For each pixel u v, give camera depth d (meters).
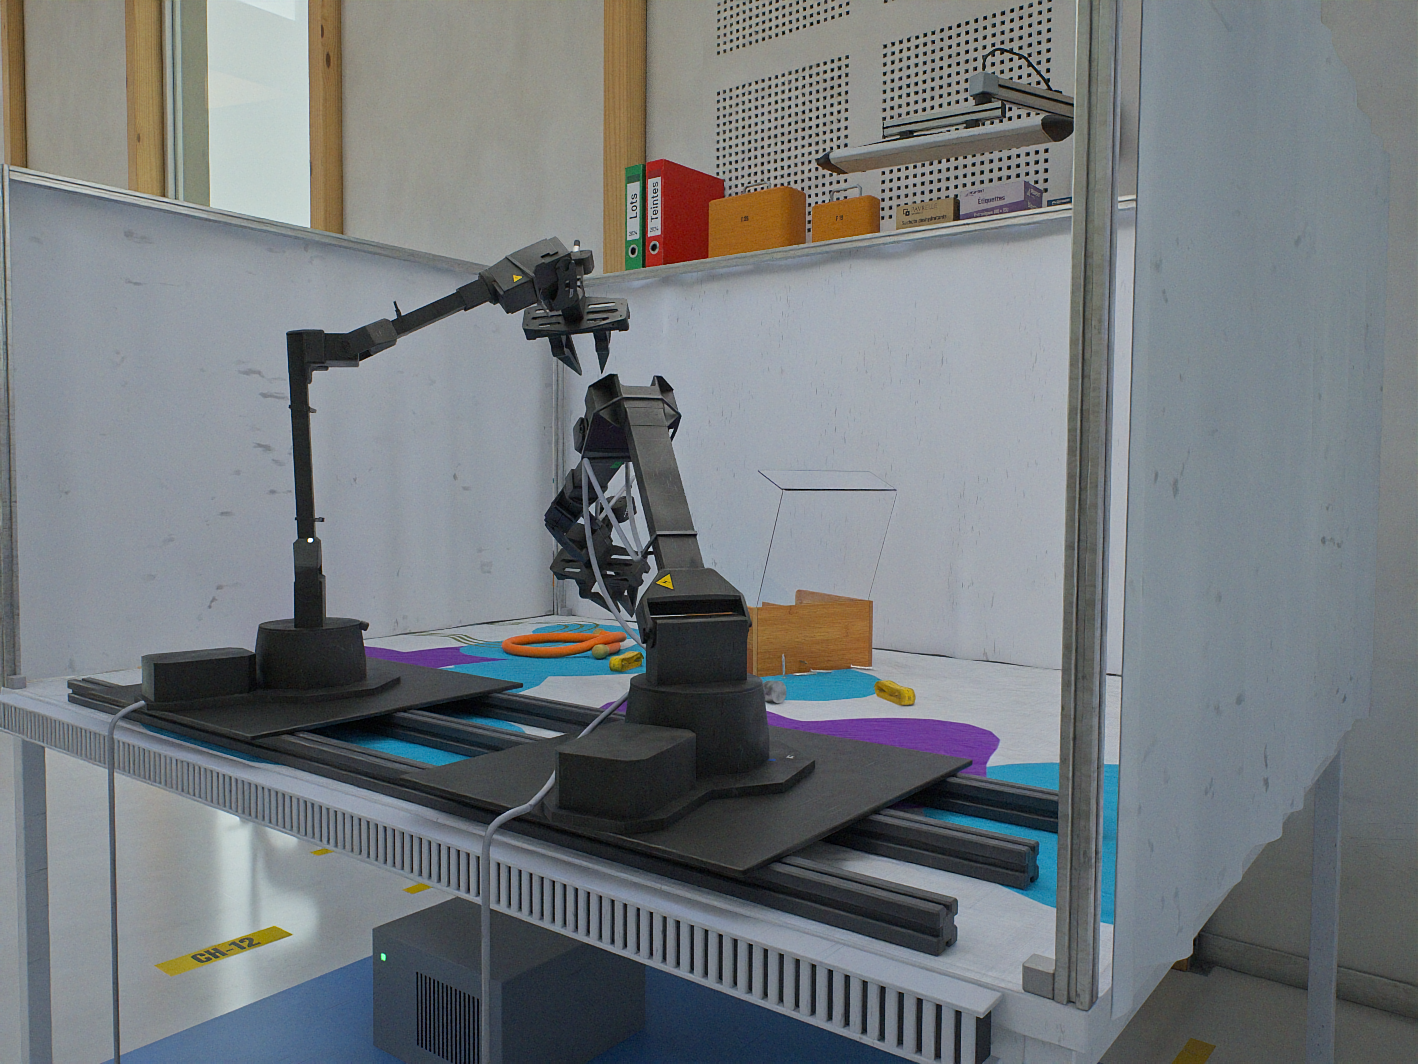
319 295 1.959
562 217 3.892
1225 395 0.769
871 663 1.788
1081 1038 0.625
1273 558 0.906
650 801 0.838
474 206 4.197
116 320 1.694
